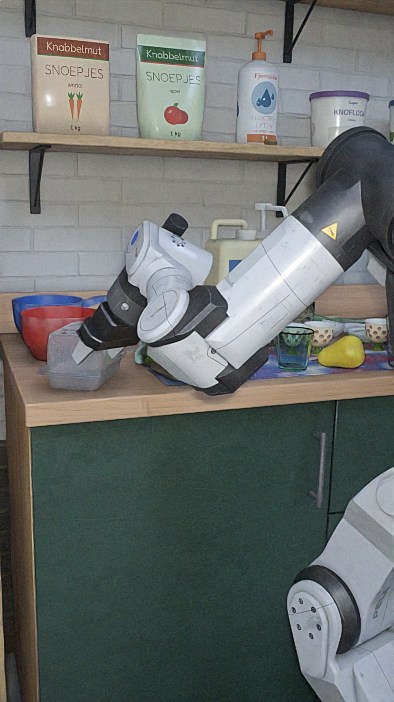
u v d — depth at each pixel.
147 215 1.759
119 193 1.722
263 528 1.373
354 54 1.860
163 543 1.302
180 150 1.513
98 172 1.694
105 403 1.161
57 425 1.182
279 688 1.475
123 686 1.339
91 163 1.683
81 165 1.676
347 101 1.672
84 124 1.509
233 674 1.425
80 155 1.670
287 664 1.468
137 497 1.263
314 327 1.485
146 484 1.264
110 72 1.654
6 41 1.561
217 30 1.720
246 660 1.428
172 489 1.284
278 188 1.860
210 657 1.395
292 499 1.382
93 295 1.734
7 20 1.553
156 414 1.198
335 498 1.419
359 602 1.080
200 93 1.613
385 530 0.987
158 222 1.772
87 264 1.732
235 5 1.722
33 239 1.674
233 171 1.813
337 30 1.829
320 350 1.518
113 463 1.232
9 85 1.583
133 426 1.231
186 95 1.598
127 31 1.647
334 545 1.109
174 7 1.673
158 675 1.361
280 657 1.458
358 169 0.728
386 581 1.043
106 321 1.098
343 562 1.098
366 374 1.363
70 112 1.492
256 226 1.868
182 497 1.295
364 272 2.016
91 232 1.719
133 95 1.683
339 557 1.103
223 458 1.308
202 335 0.759
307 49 1.812
